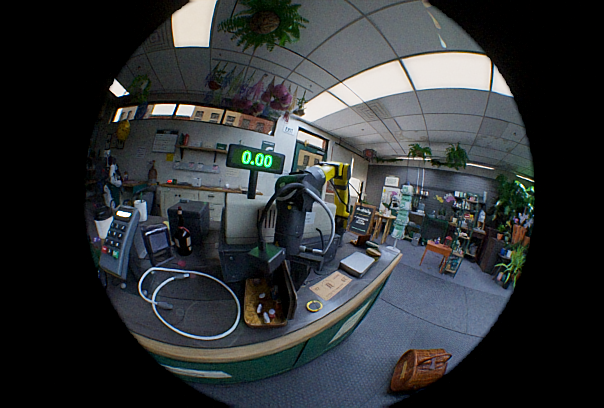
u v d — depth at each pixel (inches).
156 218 13.65
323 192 144.24
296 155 117.81
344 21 14.24
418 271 58.19
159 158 47.87
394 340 17.16
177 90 39.12
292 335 5.71
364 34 18.23
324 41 26.38
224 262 9.31
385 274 14.62
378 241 116.53
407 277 54.36
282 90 42.70
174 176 59.05
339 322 11.18
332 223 7.64
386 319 28.48
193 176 69.07
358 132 115.87
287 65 43.42
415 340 12.93
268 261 5.93
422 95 37.38
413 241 105.18
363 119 88.57
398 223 92.94
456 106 26.52
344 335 19.34
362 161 180.40
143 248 5.67
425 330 14.94
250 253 6.40
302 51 33.48
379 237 128.66
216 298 7.05
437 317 17.59
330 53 33.12
